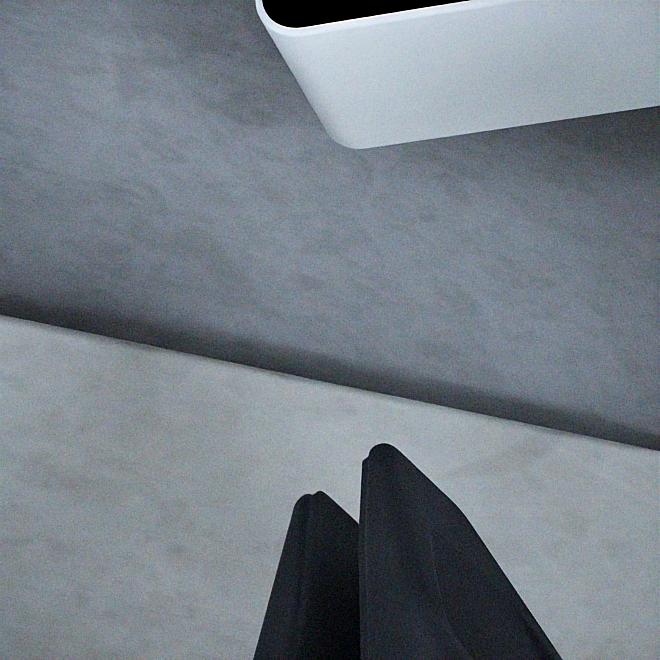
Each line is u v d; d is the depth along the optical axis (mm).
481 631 170
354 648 175
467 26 311
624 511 431
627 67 325
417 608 158
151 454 363
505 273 505
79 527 349
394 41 315
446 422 409
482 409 485
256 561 369
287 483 380
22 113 433
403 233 489
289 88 482
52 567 344
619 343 522
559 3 305
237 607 364
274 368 451
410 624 157
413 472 182
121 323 430
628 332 525
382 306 477
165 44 464
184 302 442
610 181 541
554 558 414
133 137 449
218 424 375
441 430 407
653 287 537
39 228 426
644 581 427
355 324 470
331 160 483
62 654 339
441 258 494
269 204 466
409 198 494
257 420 380
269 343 453
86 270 429
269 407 383
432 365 480
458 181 506
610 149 545
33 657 336
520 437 420
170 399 370
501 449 415
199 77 466
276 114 477
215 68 470
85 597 346
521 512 413
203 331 443
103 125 445
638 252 538
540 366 502
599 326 519
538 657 176
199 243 450
